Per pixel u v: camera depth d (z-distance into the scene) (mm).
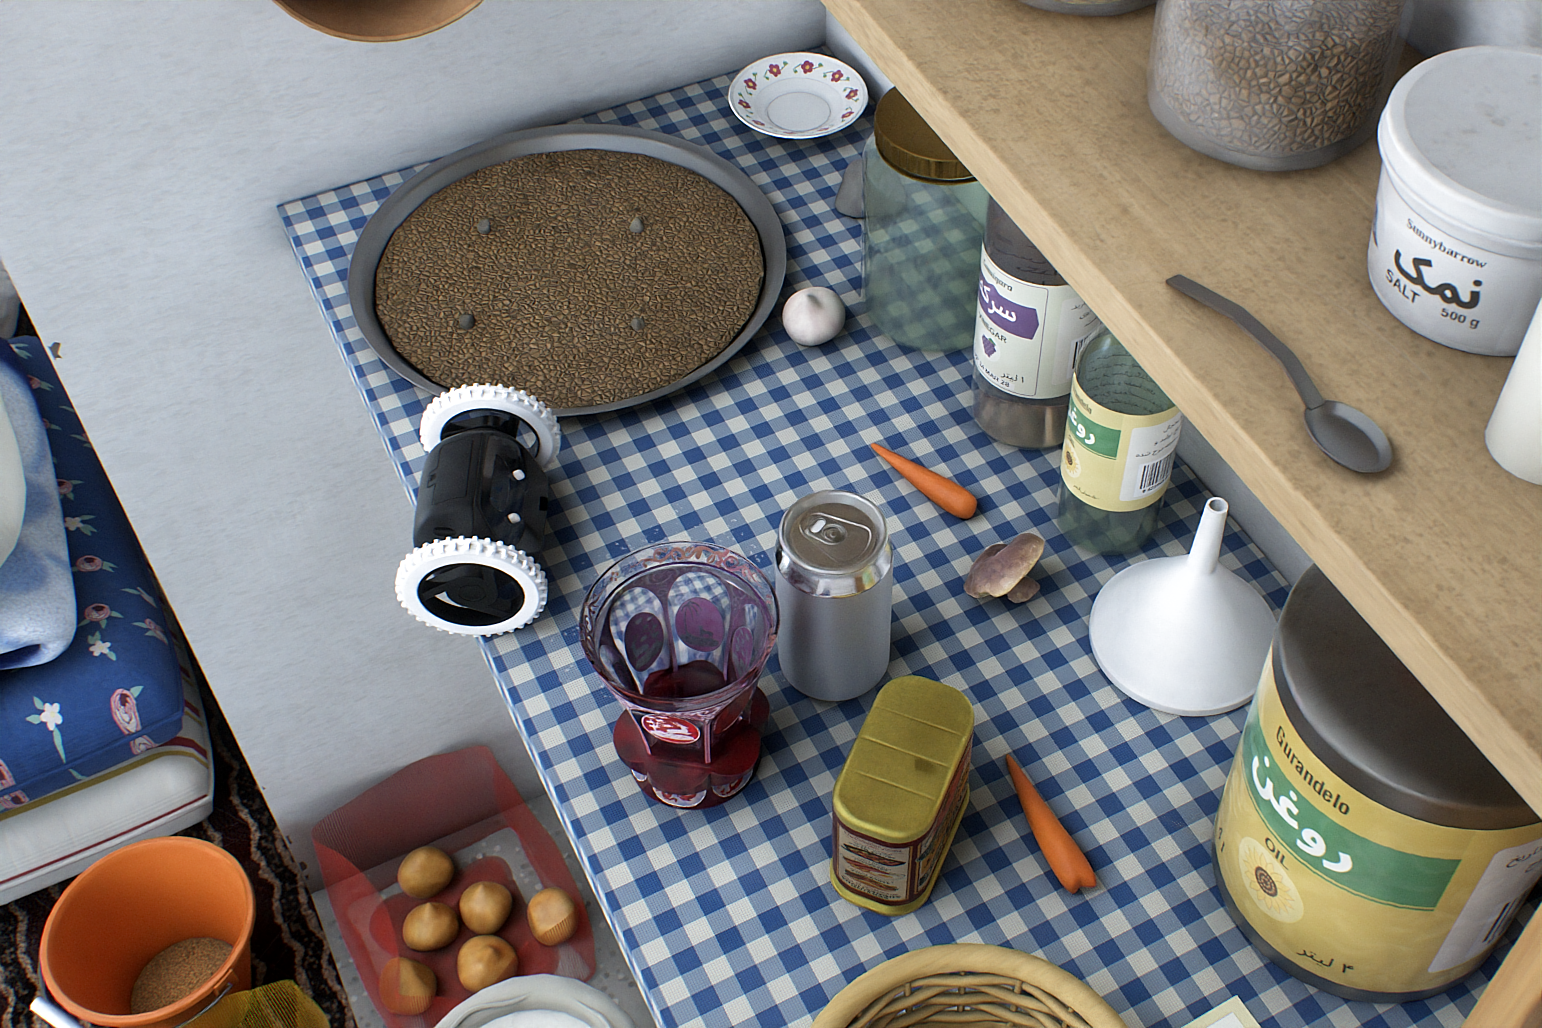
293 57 1228
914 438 1161
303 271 1297
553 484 1129
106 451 1386
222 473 1459
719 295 1239
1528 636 592
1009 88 787
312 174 1301
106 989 1784
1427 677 599
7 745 1736
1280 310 695
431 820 1956
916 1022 856
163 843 1782
